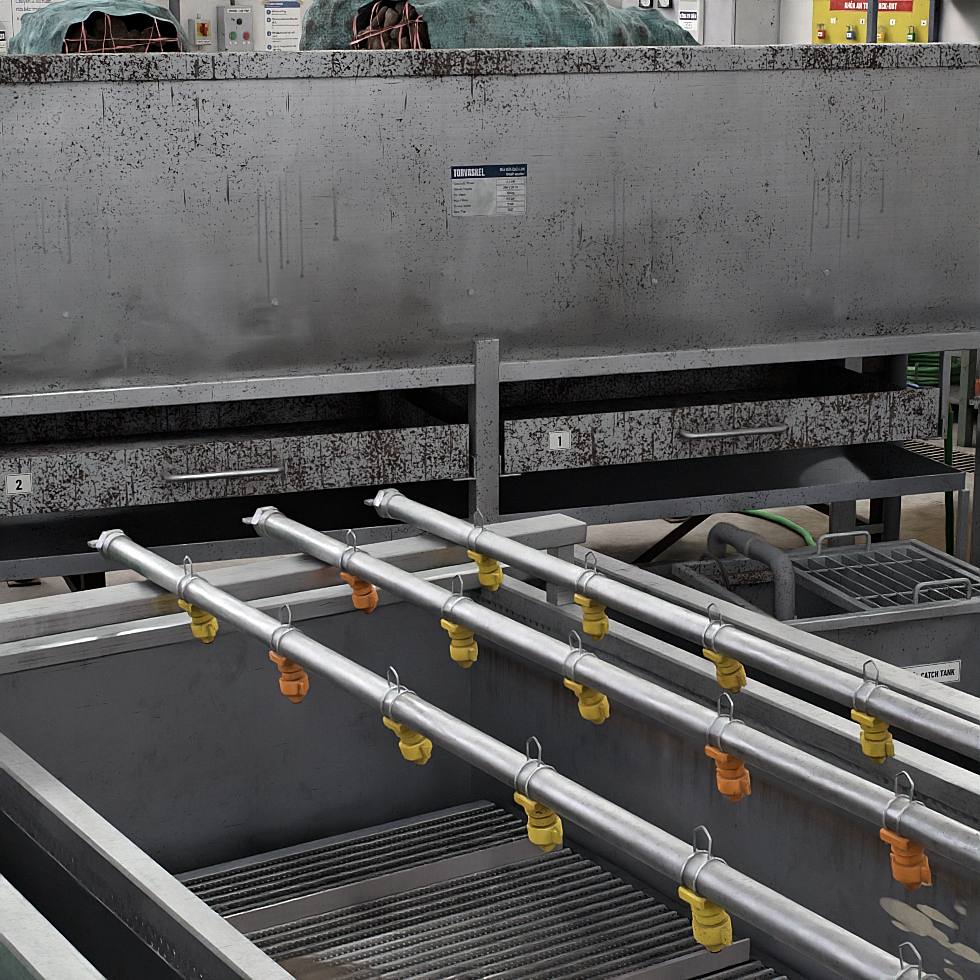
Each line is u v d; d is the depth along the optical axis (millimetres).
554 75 4141
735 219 4347
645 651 2843
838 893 2574
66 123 3836
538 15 4669
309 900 2802
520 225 4186
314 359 4125
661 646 2845
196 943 1993
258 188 3985
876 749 2212
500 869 2960
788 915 1673
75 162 3857
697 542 6464
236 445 4099
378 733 3184
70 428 4617
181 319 3990
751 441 4493
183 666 2979
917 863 1905
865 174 4429
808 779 1982
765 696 2647
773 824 2665
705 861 1763
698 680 2750
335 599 3045
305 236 4038
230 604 2500
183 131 3912
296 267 4045
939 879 2419
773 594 4446
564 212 4212
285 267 4038
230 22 10695
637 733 2894
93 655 2853
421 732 2132
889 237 4482
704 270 4348
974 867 1811
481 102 4101
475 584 3175
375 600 2731
